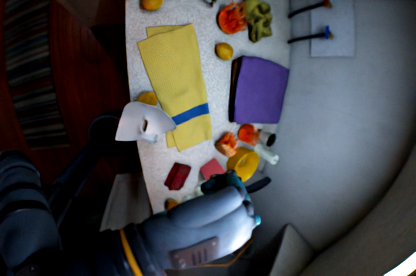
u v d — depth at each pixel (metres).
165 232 0.071
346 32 0.133
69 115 1.007
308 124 0.351
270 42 0.329
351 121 0.194
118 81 1.023
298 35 0.300
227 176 0.121
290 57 0.368
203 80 0.326
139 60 0.280
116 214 0.899
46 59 0.721
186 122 0.382
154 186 0.464
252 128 0.396
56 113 0.951
